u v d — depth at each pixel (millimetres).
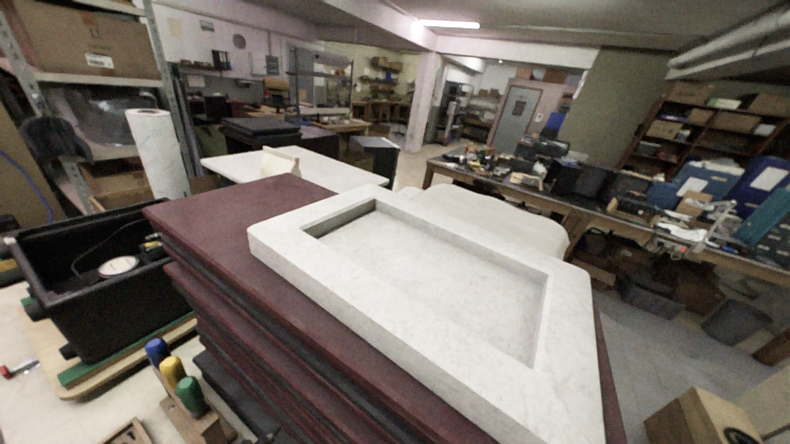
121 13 1599
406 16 4382
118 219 729
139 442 501
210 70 5405
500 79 9019
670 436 1423
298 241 283
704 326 2467
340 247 324
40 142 1219
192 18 4861
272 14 6005
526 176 3150
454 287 291
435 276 303
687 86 3680
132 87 1681
